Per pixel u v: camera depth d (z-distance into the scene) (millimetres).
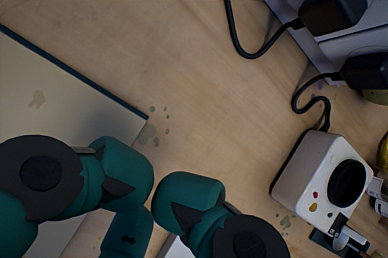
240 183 258
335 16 154
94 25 168
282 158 278
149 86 194
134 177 73
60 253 187
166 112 205
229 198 255
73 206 55
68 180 53
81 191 56
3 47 146
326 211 254
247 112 242
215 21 207
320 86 280
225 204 72
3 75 149
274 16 232
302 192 235
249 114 243
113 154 69
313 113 285
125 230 108
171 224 75
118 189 66
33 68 155
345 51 205
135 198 74
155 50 190
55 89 162
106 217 201
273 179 278
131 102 190
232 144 242
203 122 222
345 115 312
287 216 304
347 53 206
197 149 226
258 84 241
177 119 211
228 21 212
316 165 239
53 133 167
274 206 289
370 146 353
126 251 102
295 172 256
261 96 245
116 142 74
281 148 273
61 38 161
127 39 179
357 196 260
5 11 146
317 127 293
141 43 184
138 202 76
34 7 152
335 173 241
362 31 179
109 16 171
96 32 170
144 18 181
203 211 70
